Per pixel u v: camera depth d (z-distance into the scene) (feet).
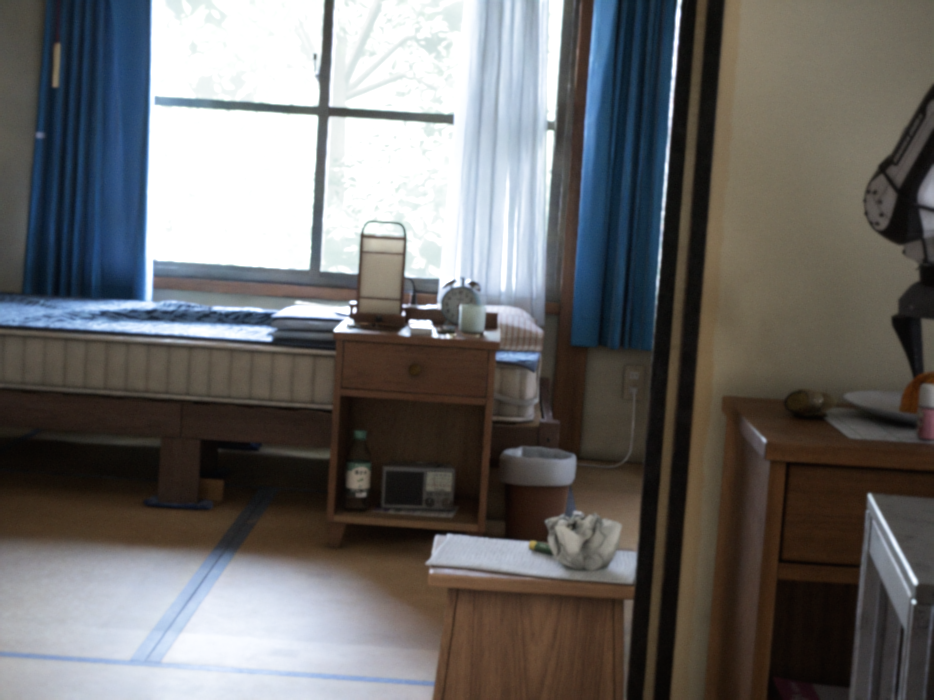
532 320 18.577
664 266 7.983
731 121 7.811
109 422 16.727
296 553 15.154
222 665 11.733
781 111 7.801
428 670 11.924
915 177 6.588
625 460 20.624
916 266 7.863
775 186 7.838
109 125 20.633
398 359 15.207
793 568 6.633
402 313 15.833
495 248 20.666
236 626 12.714
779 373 7.929
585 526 8.765
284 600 13.539
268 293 20.901
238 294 20.978
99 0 20.424
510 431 16.651
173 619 12.785
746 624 6.899
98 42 20.191
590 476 19.927
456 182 20.406
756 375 7.932
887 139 7.804
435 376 15.216
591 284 20.246
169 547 15.072
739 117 7.808
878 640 5.685
